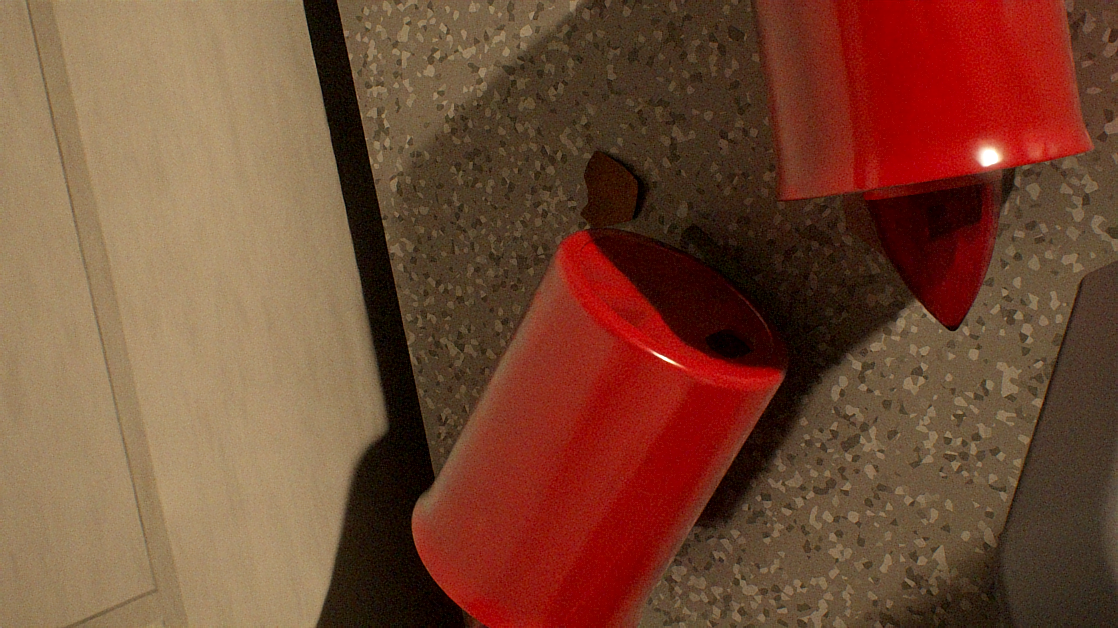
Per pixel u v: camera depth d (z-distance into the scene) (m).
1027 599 0.165
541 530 0.371
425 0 0.442
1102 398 0.187
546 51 0.422
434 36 0.443
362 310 0.484
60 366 0.392
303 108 0.473
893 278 0.377
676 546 0.387
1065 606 0.162
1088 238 0.349
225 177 0.444
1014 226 0.358
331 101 0.483
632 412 0.353
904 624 0.392
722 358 0.360
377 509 0.479
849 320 0.386
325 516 0.461
